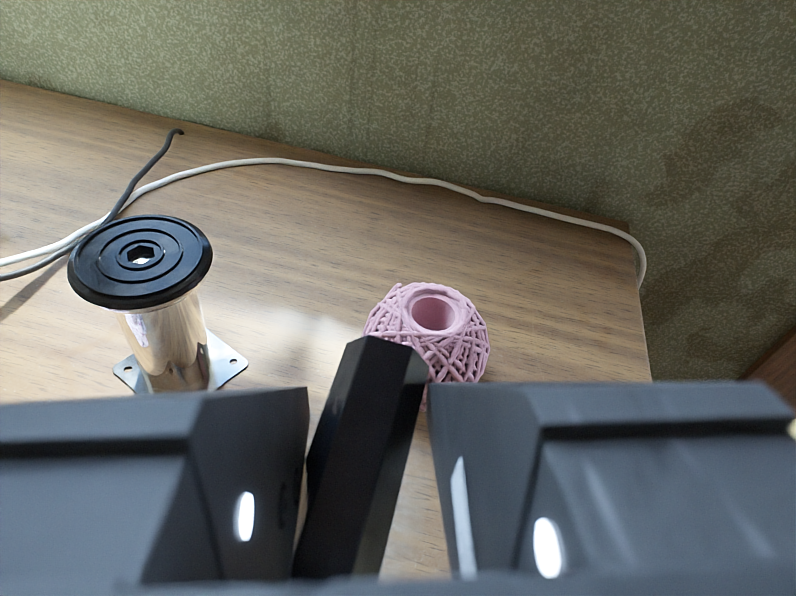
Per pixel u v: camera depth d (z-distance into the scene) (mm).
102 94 591
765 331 623
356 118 542
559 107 488
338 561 110
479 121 515
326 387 360
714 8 407
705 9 408
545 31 445
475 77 485
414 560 291
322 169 534
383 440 123
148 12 510
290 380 361
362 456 121
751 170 490
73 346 359
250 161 524
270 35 500
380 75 504
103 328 372
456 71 485
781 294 581
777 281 570
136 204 466
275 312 400
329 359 376
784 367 641
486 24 451
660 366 705
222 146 544
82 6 521
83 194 467
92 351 358
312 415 344
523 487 54
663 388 52
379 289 430
